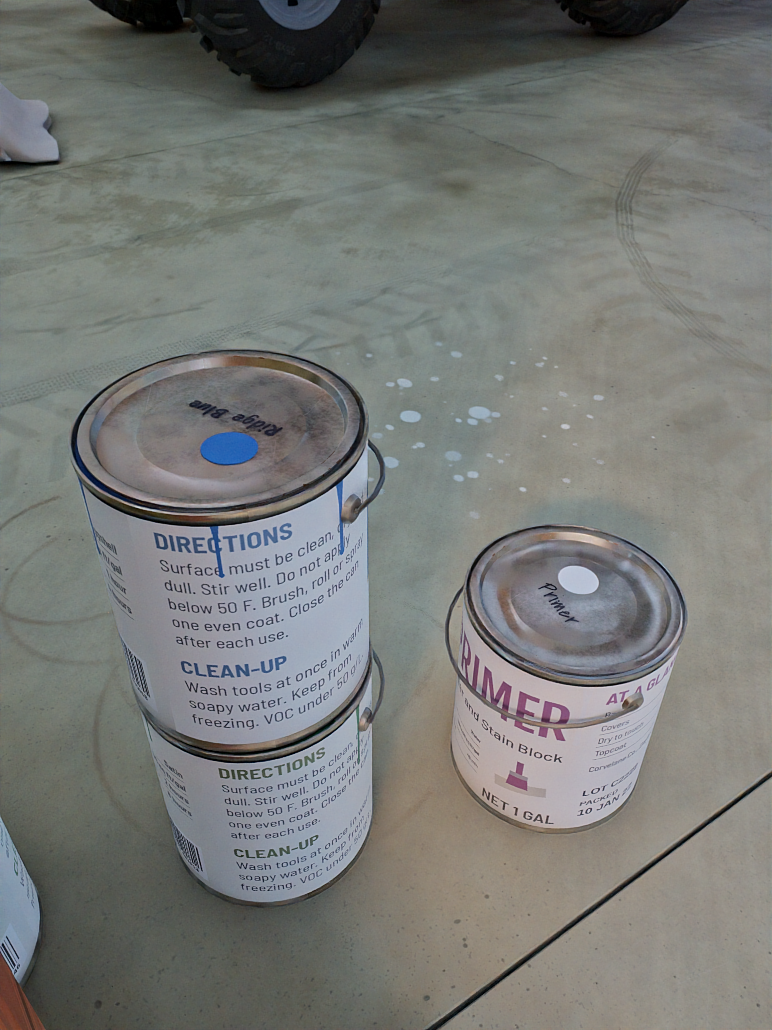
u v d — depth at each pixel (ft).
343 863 2.285
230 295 4.895
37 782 2.526
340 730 1.942
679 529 3.391
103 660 2.875
